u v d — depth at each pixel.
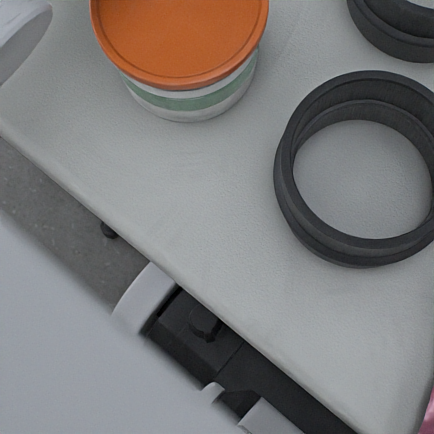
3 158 1.483
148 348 0.091
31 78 0.717
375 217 0.680
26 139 0.707
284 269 0.674
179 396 0.087
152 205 0.689
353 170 0.689
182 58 0.610
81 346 0.085
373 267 0.668
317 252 0.662
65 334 0.085
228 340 1.187
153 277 1.223
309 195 0.686
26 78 0.717
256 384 1.193
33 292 0.087
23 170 1.477
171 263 0.680
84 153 0.701
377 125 0.696
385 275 0.670
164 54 0.612
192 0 0.620
